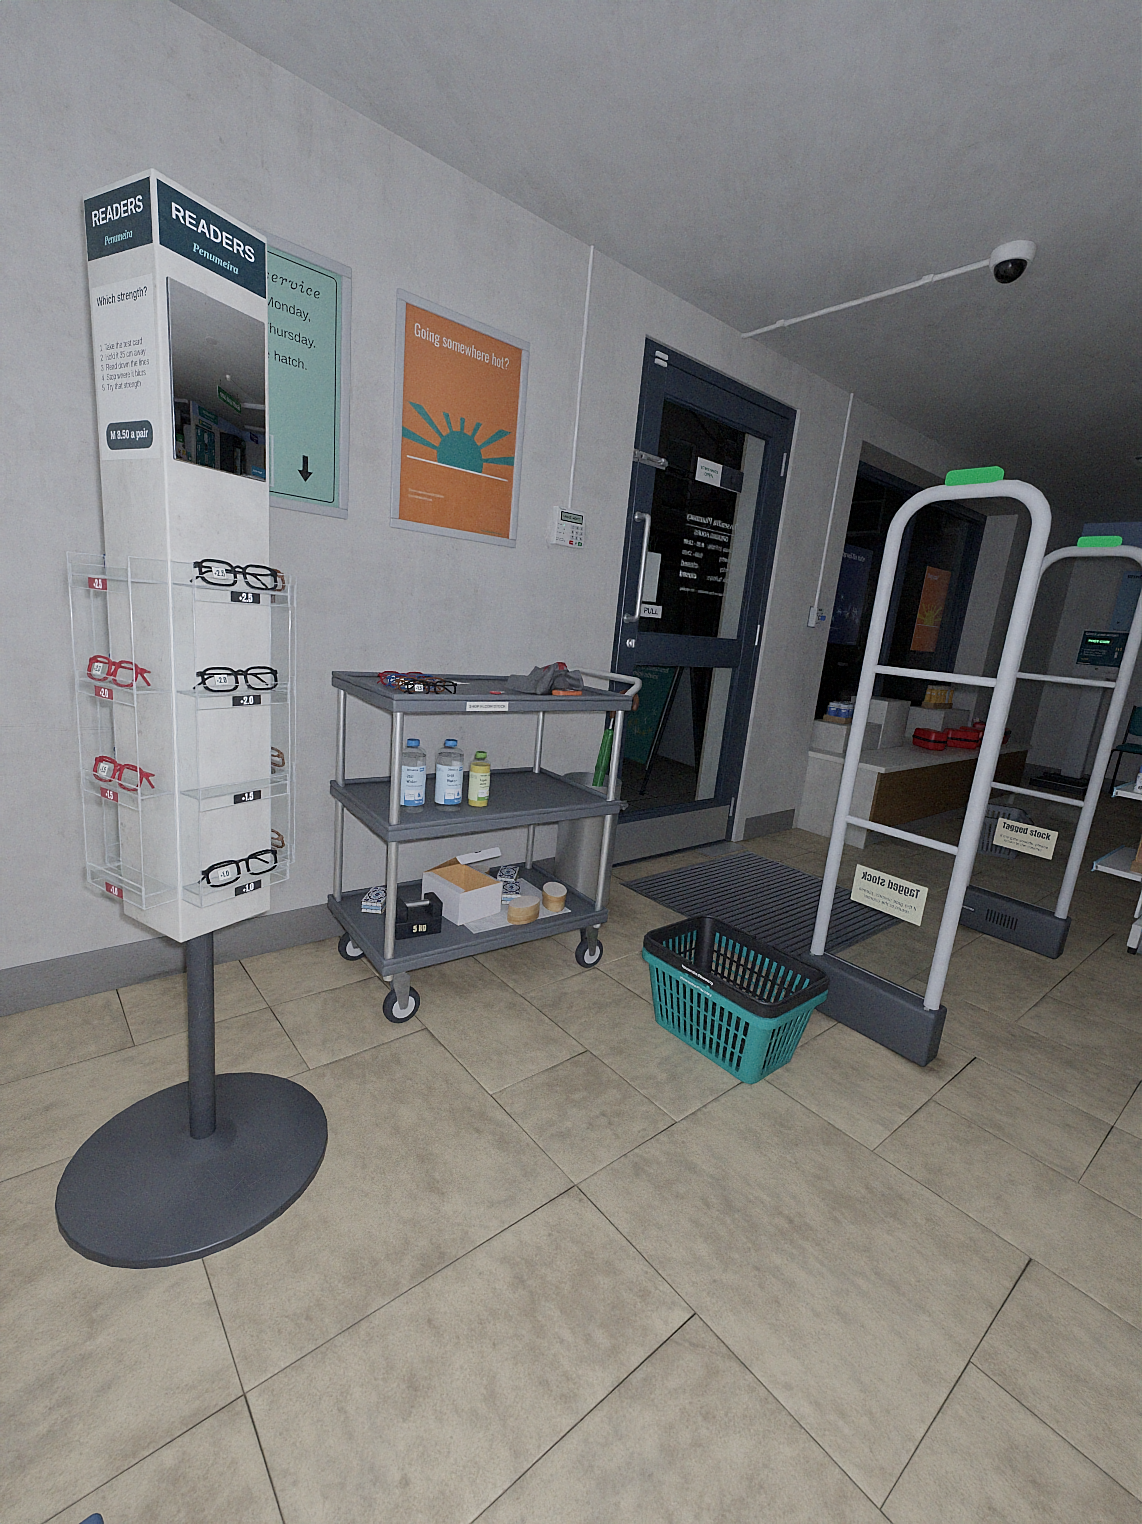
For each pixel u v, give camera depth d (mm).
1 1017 1708
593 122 1734
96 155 1485
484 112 1736
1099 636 5952
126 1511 839
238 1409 947
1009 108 1580
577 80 1606
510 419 2246
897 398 3440
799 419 3220
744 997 1632
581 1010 1960
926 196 1901
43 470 1538
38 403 1509
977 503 4877
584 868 2582
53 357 1509
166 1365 992
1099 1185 1499
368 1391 981
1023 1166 1530
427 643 2235
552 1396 995
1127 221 1941
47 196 1451
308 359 1825
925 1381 1066
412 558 2138
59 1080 1515
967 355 2878
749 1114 1605
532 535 2405
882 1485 933
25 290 1459
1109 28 1369
